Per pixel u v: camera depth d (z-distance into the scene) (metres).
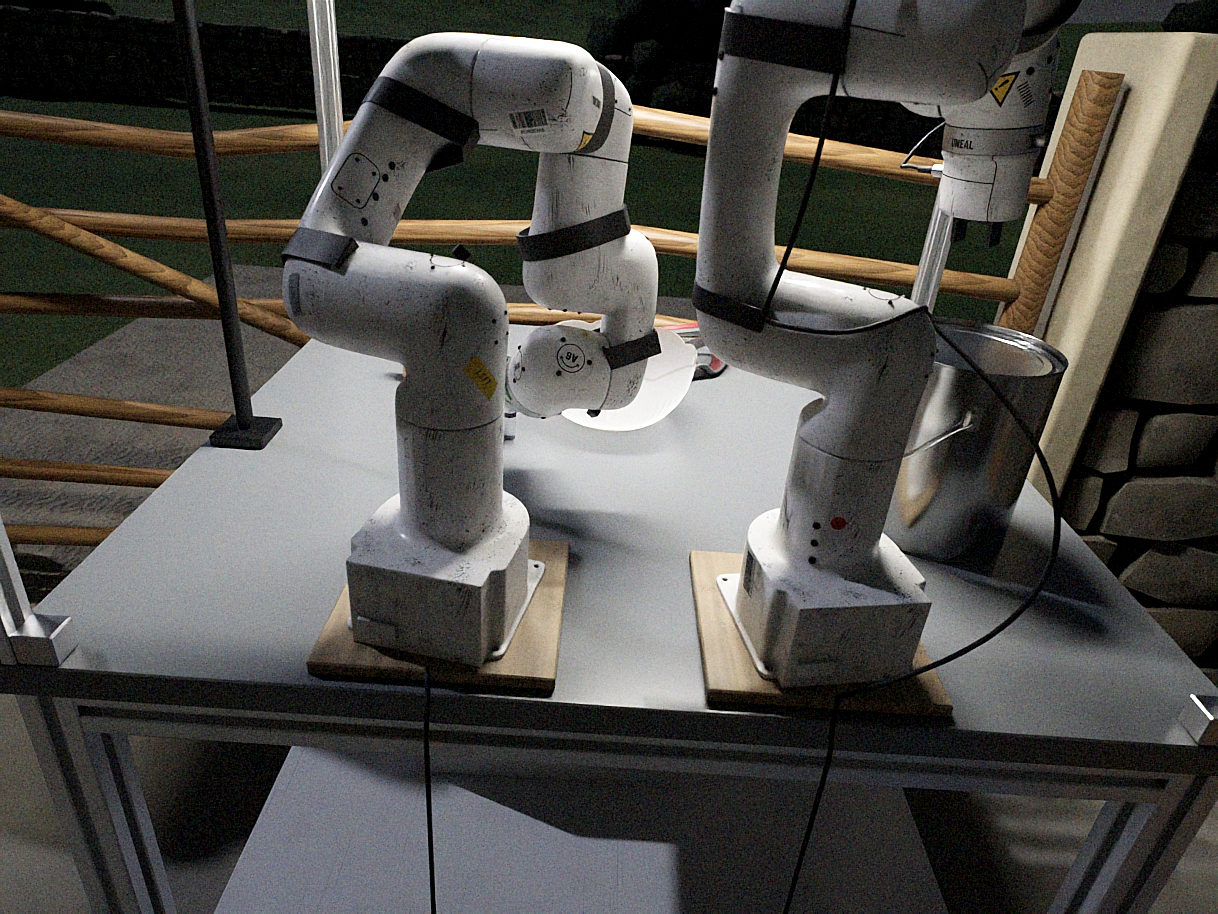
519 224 1.385
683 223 6.370
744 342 0.581
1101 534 1.602
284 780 1.181
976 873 1.392
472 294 0.533
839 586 0.602
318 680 0.598
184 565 0.708
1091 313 1.354
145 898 0.746
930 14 0.437
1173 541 1.592
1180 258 1.350
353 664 0.598
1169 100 1.201
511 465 0.912
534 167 8.388
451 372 0.543
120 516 2.166
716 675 0.616
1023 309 1.425
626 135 0.692
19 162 6.624
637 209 6.750
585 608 0.695
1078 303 1.379
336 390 1.059
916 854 1.147
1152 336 1.403
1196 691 0.657
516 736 0.639
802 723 0.599
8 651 0.582
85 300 1.454
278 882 1.042
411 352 0.544
